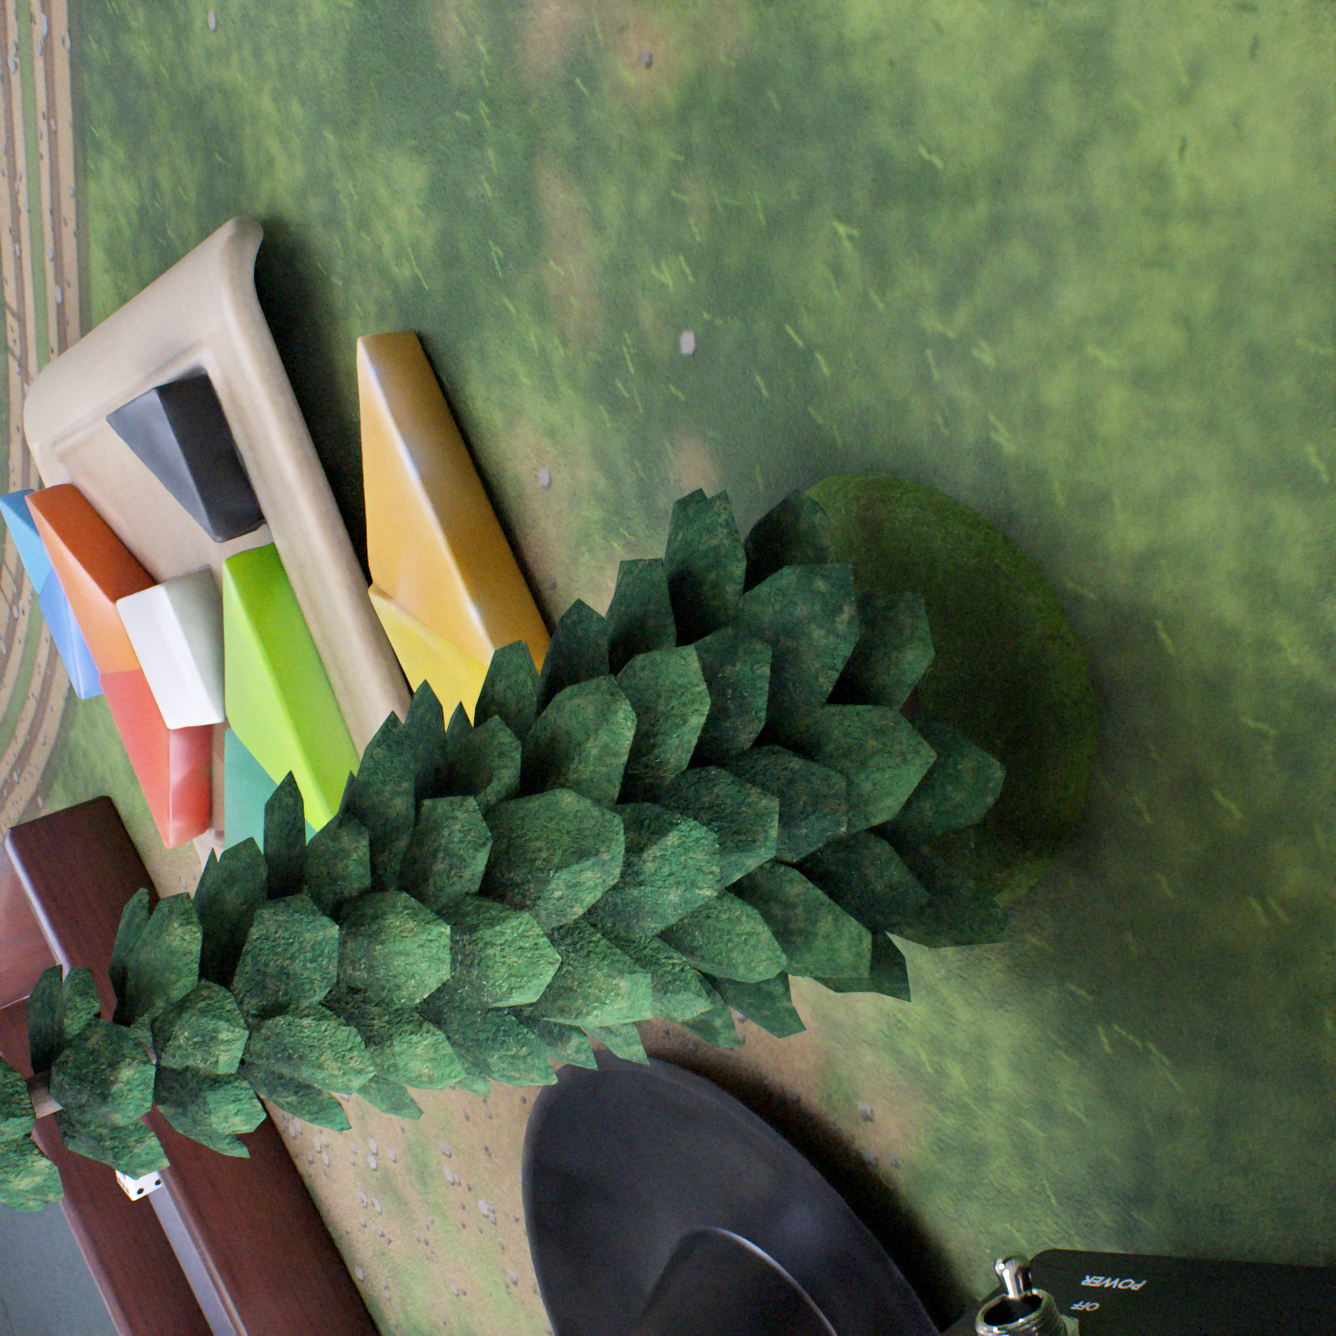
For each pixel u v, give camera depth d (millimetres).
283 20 344
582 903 190
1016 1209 273
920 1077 283
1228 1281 212
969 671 240
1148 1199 249
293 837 192
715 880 192
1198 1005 230
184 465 374
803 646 210
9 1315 2005
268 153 366
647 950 199
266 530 388
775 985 220
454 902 187
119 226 443
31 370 533
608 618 225
